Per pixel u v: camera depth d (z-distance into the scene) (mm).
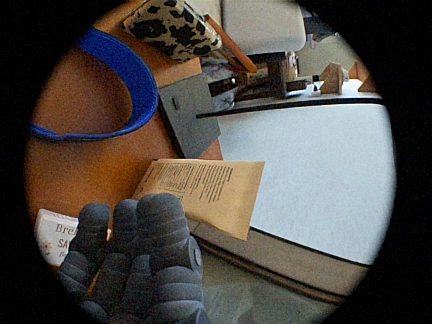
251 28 857
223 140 845
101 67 181
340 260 187
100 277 58
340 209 314
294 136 669
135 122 188
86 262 62
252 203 143
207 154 384
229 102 698
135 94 205
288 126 784
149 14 167
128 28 189
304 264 192
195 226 259
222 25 947
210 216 144
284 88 1265
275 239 227
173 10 164
